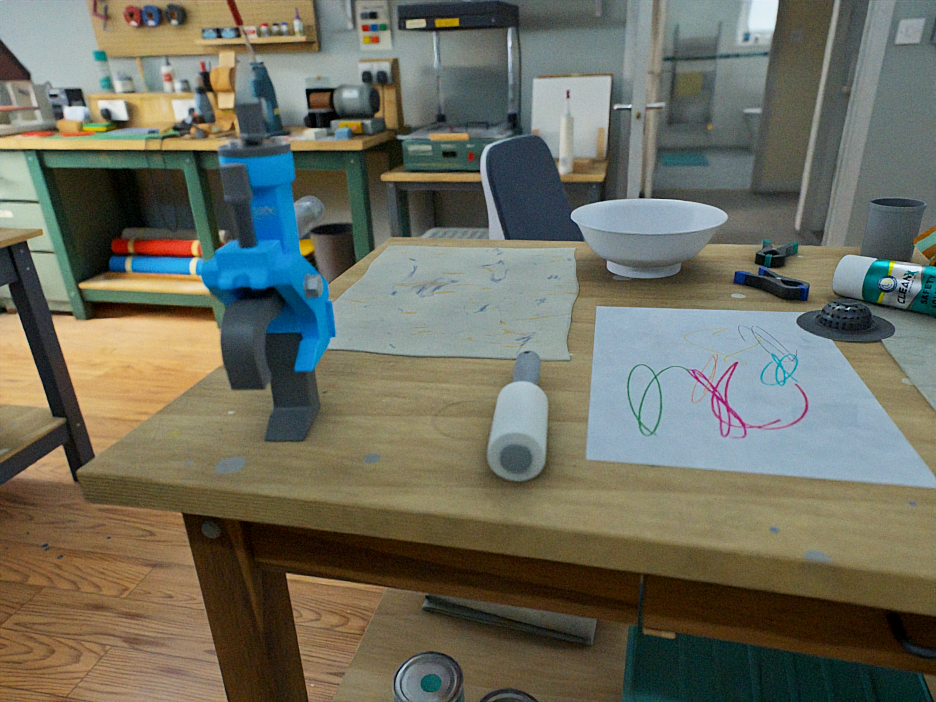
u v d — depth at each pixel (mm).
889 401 719
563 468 625
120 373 2913
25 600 1704
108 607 1667
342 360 867
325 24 3249
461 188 2783
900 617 576
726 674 935
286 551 720
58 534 1933
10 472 1899
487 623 1248
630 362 828
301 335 685
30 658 1539
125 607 1664
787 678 927
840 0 4061
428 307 1034
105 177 3680
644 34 2155
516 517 562
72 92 3483
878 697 900
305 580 1718
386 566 696
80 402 2678
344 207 3606
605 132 2904
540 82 2937
